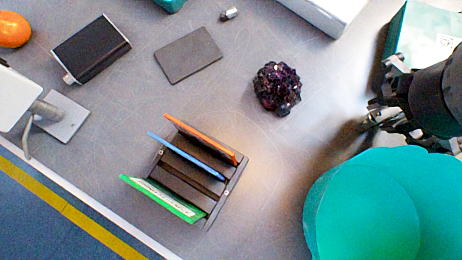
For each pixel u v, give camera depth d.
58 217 1.193
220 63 0.451
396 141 0.410
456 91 0.193
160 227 0.381
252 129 0.419
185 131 0.318
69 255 1.149
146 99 0.435
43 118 0.423
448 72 0.208
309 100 0.430
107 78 0.447
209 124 0.422
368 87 0.435
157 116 0.427
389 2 0.480
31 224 1.186
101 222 1.184
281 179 0.397
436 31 0.405
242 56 0.454
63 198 1.215
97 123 0.425
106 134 0.420
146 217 0.385
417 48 0.398
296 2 0.451
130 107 0.432
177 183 0.364
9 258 1.149
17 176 1.245
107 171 0.404
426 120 0.251
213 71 0.447
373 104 0.371
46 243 1.163
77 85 0.444
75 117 0.422
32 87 0.285
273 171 0.400
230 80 0.442
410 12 0.415
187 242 0.375
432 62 0.391
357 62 0.448
